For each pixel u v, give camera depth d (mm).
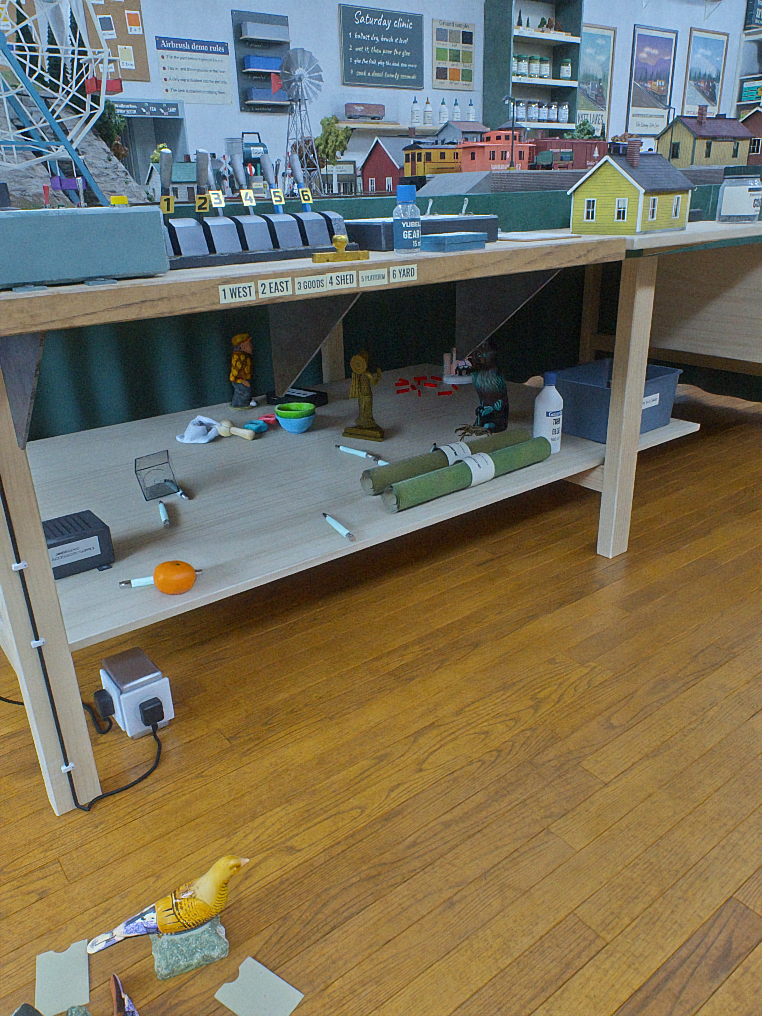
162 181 776
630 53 5777
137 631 1651
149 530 1536
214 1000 886
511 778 1204
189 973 918
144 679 1293
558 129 5409
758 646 1523
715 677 1432
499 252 903
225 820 1141
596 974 900
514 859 1058
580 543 1988
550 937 946
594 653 1518
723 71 6496
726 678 1428
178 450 2021
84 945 953
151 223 689
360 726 1333
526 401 2371
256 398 2516
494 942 943
